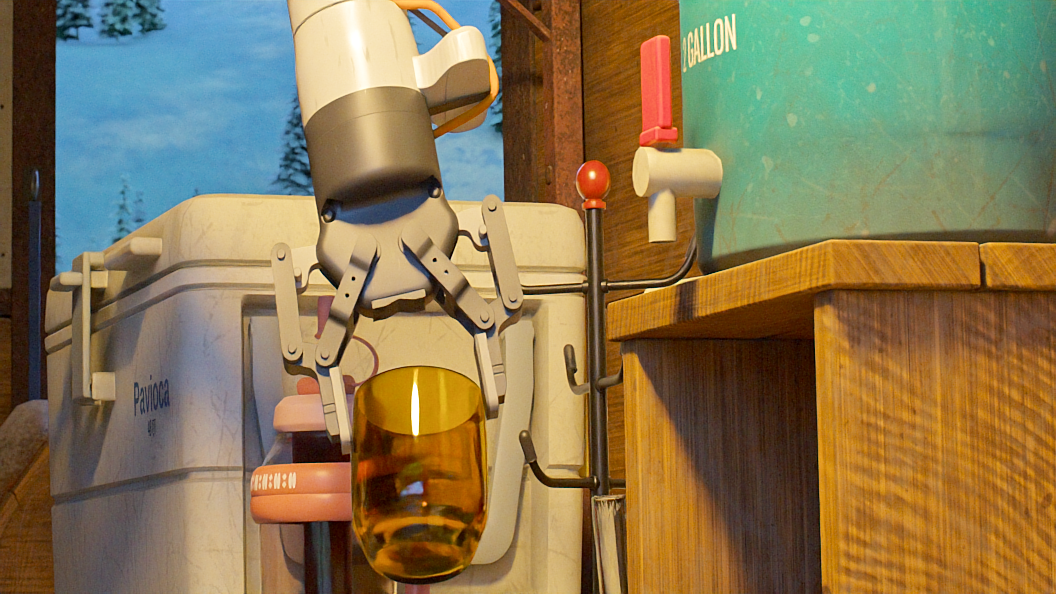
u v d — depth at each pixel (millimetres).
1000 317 1304
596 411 1841
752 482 1508
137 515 2145
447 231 1506
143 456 2123
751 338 1523
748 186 1374
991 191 1331
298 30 1543
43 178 5823
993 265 1295
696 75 1419
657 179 1382
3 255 5769
